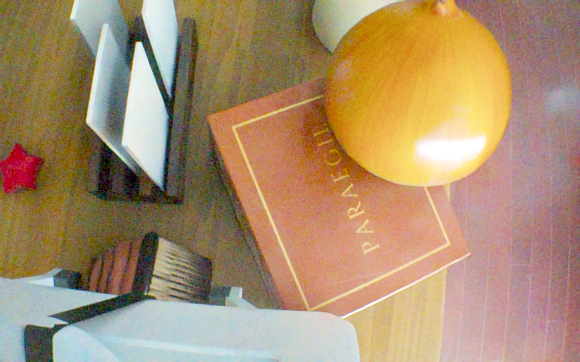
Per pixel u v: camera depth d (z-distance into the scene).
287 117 0.210
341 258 0.201
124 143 0.155
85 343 0.114
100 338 0.139
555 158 1.300
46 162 0.262
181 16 0.293
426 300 0.279
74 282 0.217
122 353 0.133
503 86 0.150
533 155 1.288
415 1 0.156
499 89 0.148
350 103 0.158
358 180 0.209
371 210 0.207
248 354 0.141
